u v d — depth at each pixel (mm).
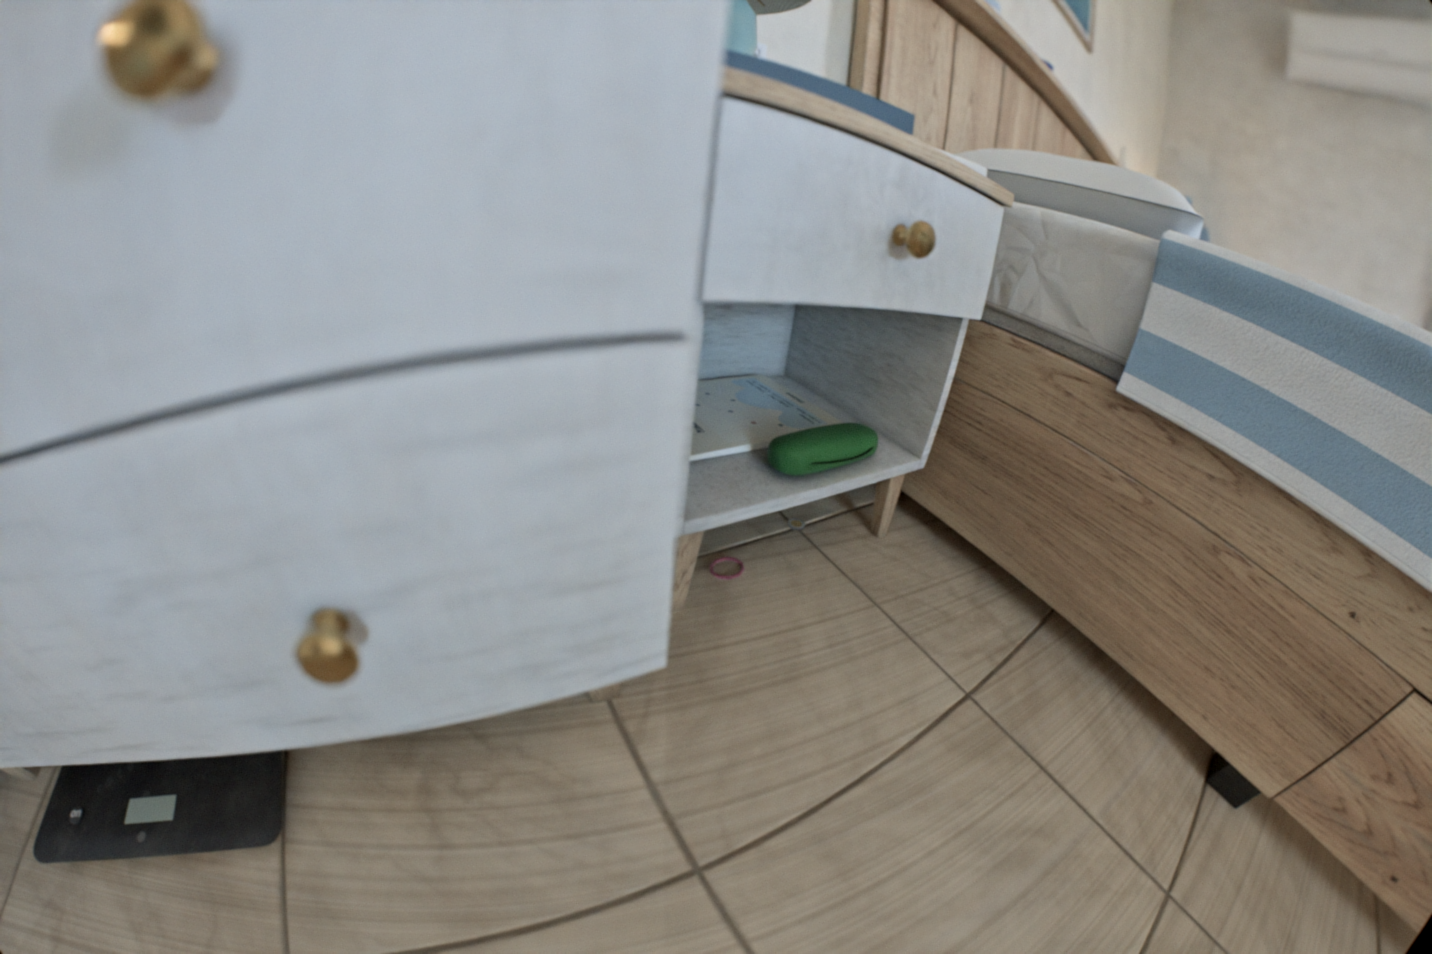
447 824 248
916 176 321
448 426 162
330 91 82
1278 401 198
